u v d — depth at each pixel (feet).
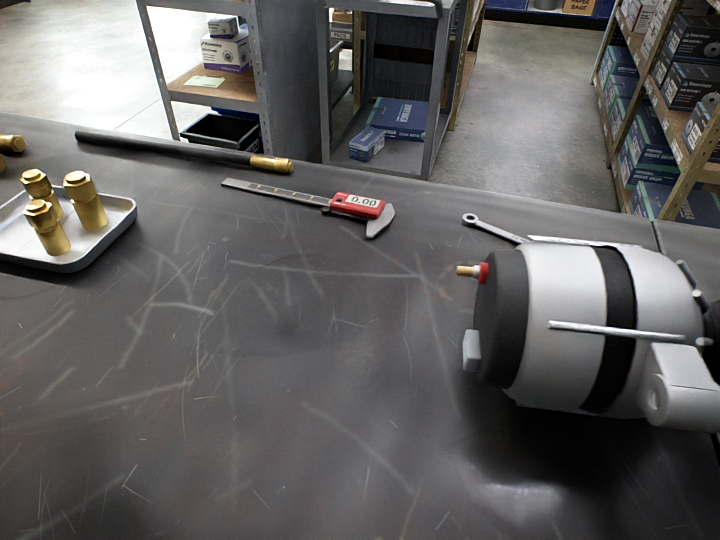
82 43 12.394
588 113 9.836
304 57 6.730
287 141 6.735
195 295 1.579
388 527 1.059
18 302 1.538
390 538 1.042
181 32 13.267
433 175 7.871
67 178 1.688
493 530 1.059
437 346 1.442
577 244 1.169
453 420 1.258
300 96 6.869
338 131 8.981
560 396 1.094
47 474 1.129
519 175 7.931
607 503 1.108
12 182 2.061
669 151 6.668
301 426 1.236
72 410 1.256
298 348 1.425
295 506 1.088
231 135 7.260
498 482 1.139
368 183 2.118
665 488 1.137
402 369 1.376
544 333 1.041
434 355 1.416
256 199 2.005
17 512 1.065
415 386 1.334
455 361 1.402
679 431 1.249
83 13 14.444
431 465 1.166
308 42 6.762
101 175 2.119
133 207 1.831
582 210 1.998
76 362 1.370
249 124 7.049
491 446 1.206
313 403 1.287
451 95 7.883
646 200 6.286
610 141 8.360
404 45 8.090
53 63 11.282
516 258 1.157
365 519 1.070
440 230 1.873
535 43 13.231
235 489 1.113
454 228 1.885
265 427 1.232
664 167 6.827
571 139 8.947
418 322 1.512
